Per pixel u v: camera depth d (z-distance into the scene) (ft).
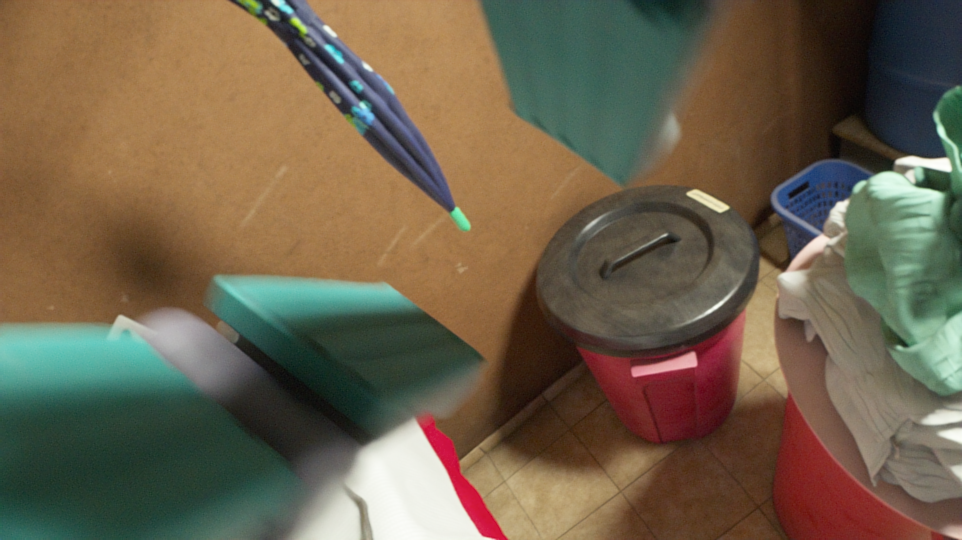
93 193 1.439
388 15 1.333
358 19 1.306
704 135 2.501
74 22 0.752
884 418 1.067
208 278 2.226
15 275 1.485
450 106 1.918
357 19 1.305
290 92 1.529
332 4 1.194
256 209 2.021
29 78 0.824
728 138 2.558
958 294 0.655
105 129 1.218
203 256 2.094
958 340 0.705
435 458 2.654
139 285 2.011
